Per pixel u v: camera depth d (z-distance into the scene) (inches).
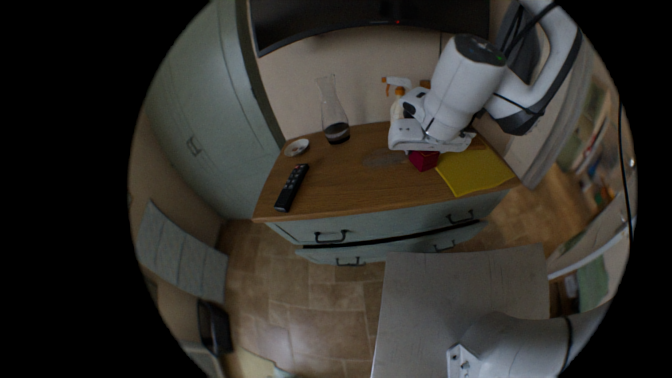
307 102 19.33
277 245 42.05
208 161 21.30
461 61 4.02
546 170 39.84
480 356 3.22
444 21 7.95
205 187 27.20
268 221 13.24
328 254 21.26
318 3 5.26
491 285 8.33
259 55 7.85
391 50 14.90
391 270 10.24
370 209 13.48
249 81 13.62
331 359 19.99
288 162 18.44
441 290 8.90
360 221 16.60
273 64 12.55
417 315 7.89
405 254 10.98
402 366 5.16
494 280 8.54
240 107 16.40
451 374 3.79
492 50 3.27
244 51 9.15
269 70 13.04
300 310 29.17
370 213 15.14
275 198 14.45
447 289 8.88
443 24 8.31
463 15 6.69
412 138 11.02
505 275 8.54
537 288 6.57
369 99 20.99
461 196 14.04
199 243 23.26
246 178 30.00
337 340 24.43
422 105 8.79
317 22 7.26
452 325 6.96
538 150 39.55
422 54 15.45
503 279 8.37
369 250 21.19
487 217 45.40
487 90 4.66
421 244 23.17
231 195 33.46
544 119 31.55
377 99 21.16
